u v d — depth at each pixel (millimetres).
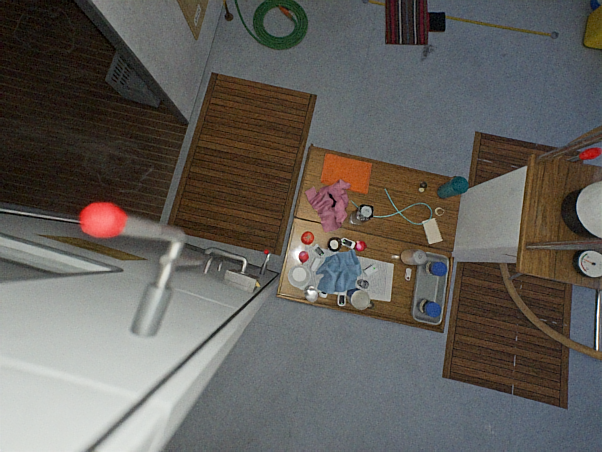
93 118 1969
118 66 1871
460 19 2161
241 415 1733
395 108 2048
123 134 1959
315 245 1117
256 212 1909
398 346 1817
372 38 2122
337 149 1990
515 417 1781
